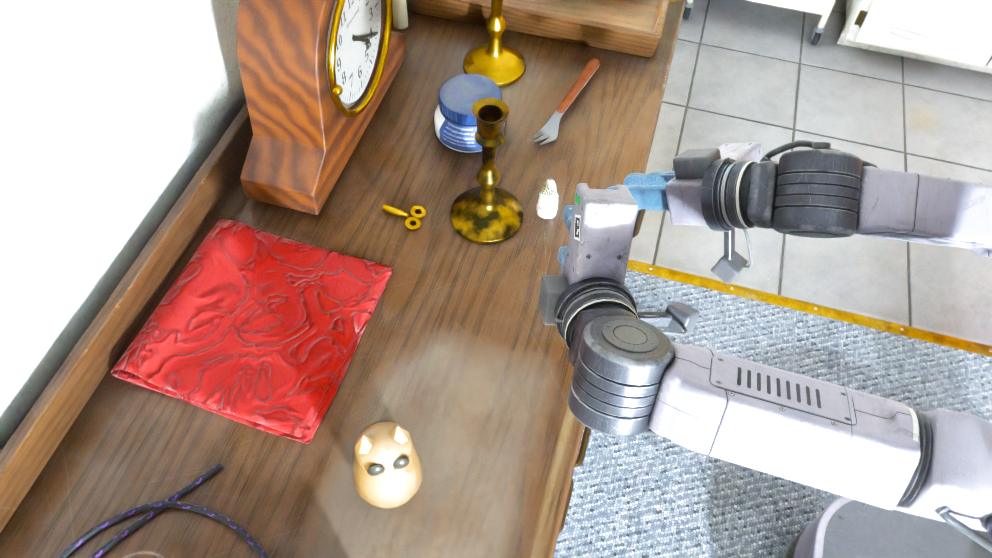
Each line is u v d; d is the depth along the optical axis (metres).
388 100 1.040
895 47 2.384
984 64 2.348
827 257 2.017
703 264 1.991
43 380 0.756
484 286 0.869
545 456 0.755
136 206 0.832
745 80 2.411
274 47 0.810
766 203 0.720
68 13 0.673
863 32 2.375
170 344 0.803
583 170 0.977
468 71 1.069
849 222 0.682
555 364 0.814
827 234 0.690
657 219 2.074
